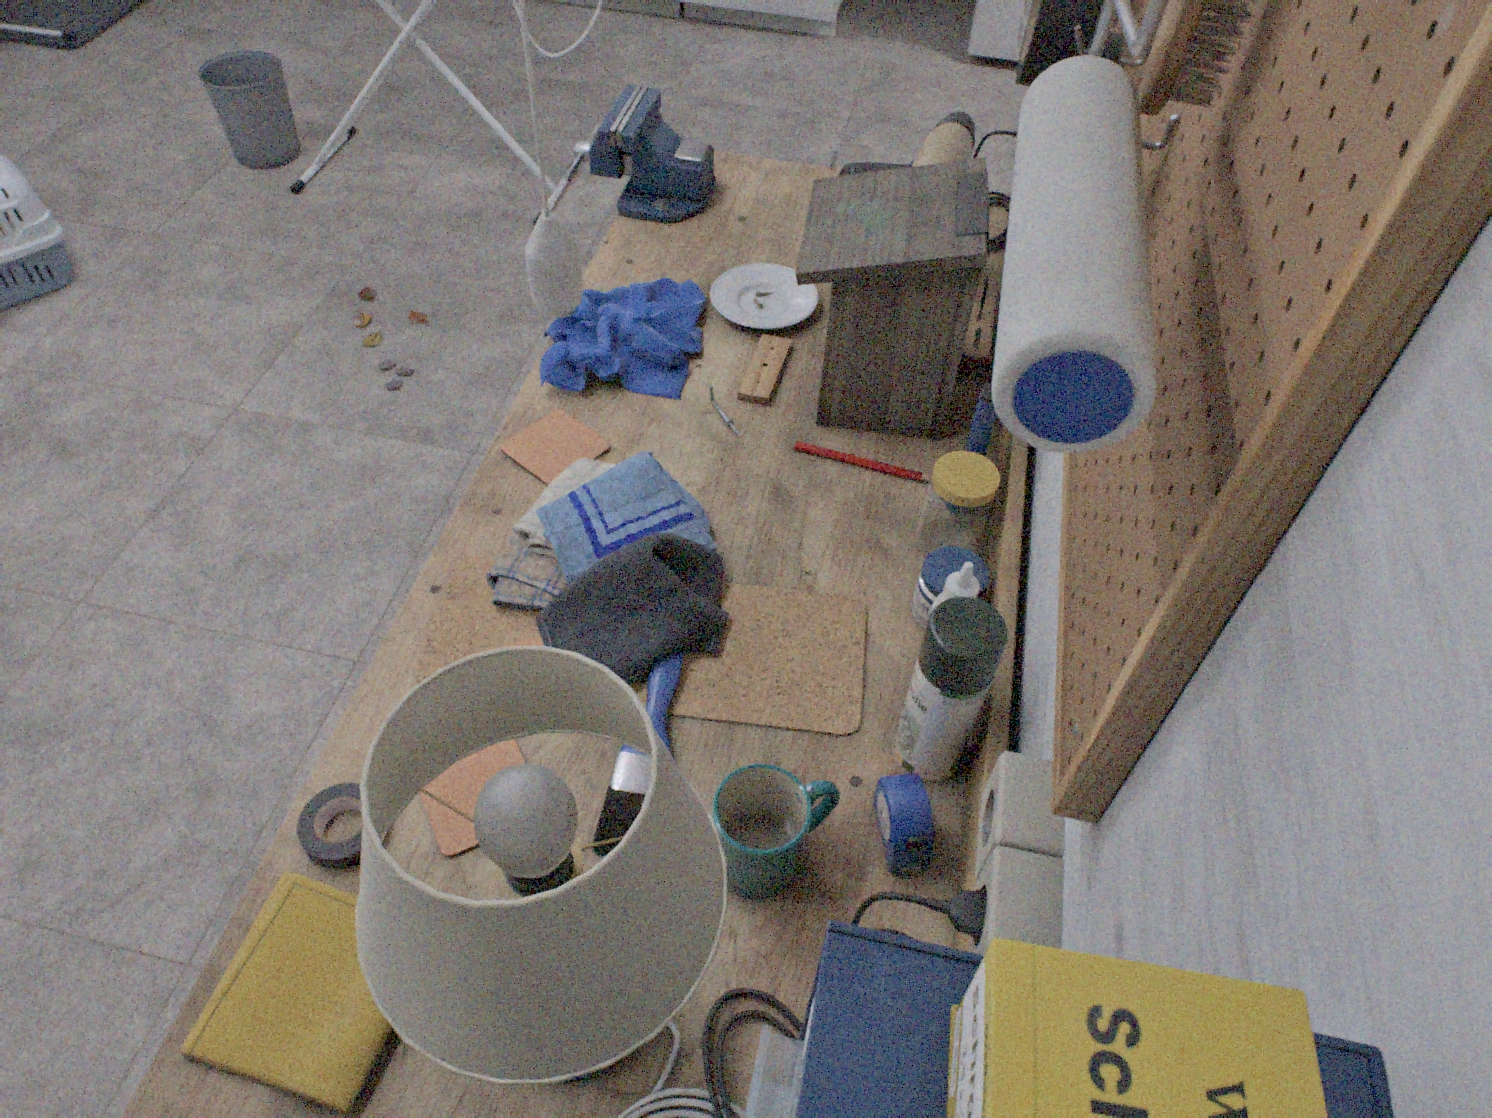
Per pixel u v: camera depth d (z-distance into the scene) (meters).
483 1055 0.579
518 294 2.908
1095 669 0.587
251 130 3.174
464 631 1.056
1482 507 0.283
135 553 2.270
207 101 3.546
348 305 2.851
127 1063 1.618
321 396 2.611
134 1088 1.595
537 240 0.422
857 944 0.295
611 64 3.810
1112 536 0.608
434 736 0.654
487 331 2.798
